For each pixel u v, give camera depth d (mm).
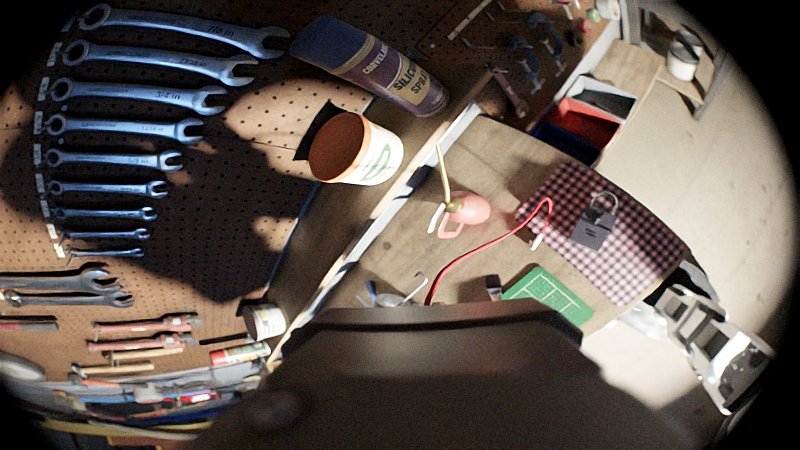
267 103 252
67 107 75
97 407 465
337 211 420
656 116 605
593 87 533
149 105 158
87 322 276
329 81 268
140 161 192
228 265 457
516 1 198
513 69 383
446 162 574
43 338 168
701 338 226
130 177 208
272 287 625
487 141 497
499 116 514
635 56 354
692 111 408
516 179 464
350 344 67
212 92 183
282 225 460
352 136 272
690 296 363
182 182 270
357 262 799
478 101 436
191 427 1386
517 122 574
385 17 199
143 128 167
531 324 66
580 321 370
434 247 608
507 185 478
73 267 205
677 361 528
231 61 165
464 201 455
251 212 391
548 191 419
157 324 410
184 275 400
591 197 360
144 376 585
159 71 131
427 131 294
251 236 435
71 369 273
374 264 748
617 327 855
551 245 421
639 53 330
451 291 577
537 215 439
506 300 92
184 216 312
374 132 271
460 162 549
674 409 388
